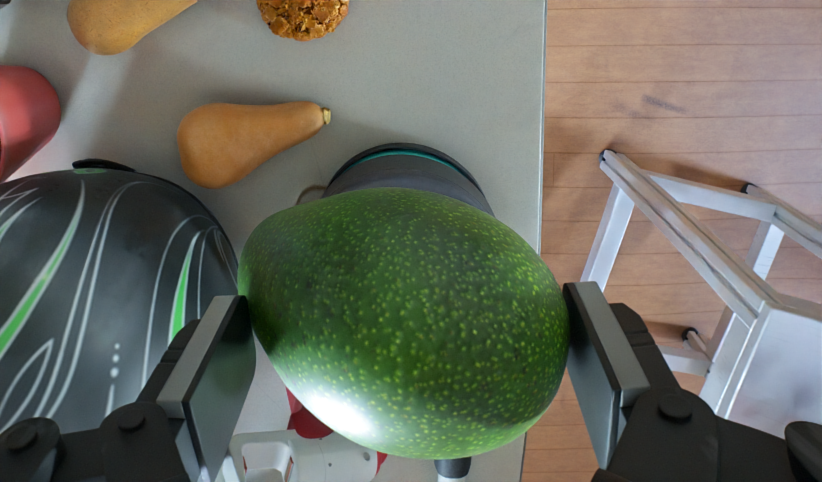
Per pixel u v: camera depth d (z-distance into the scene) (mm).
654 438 78
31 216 338
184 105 489
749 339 590
